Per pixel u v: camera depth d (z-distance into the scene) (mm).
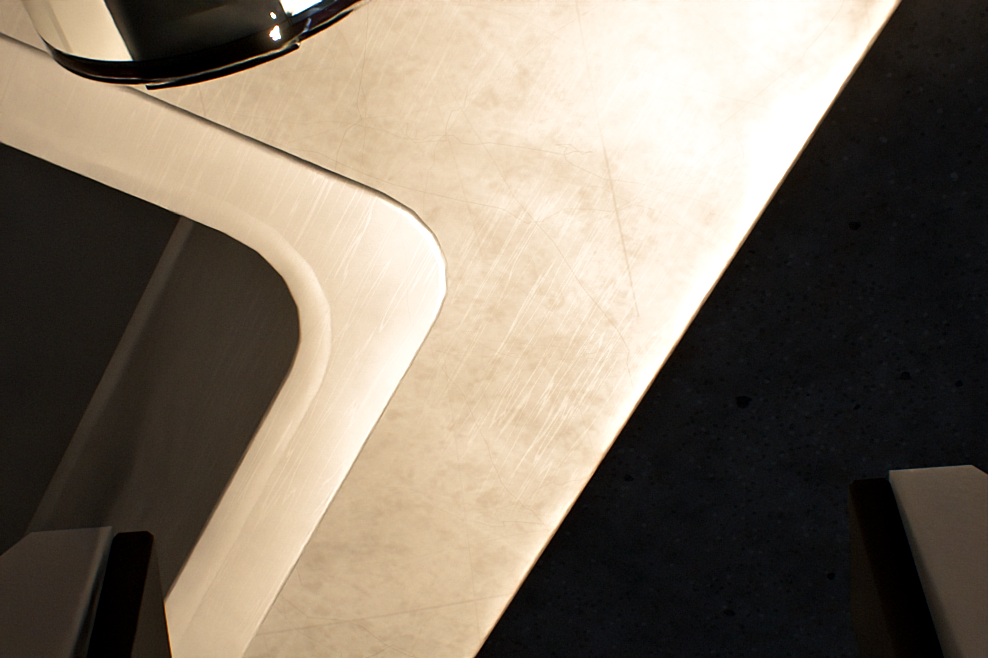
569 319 715
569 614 1984
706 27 661
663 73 669
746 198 690
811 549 1938
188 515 790
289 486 750
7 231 995
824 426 1871
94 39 559
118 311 1016
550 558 1952
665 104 674
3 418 1048
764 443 1882
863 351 1831
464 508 756
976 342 1823
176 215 988
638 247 700
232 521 758
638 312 713
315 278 707
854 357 1834
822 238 1777
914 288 1798
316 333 718
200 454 807
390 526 760
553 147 683
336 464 745
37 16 571
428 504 755
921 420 1865
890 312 1811
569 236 699
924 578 118
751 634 1990
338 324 716
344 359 723
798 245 1781
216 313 873
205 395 837
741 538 1935
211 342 862
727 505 1917
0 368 1034
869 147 1733
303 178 689
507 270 706
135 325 1018
